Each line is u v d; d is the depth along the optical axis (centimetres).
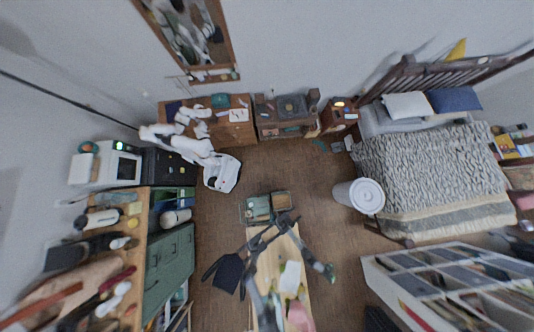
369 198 158.6
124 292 101.3
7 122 82.2
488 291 119.9
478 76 155.4
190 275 168.0
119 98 136.0
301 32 97.7
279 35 97.8
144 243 112.6
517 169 174.1
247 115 142.4
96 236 104.1
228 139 179.9
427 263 178.9
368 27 100.2
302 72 133.5
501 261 151.7
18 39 81.3
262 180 213.8
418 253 185.1
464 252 177.4
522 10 102.5
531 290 119.3
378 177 167.0
